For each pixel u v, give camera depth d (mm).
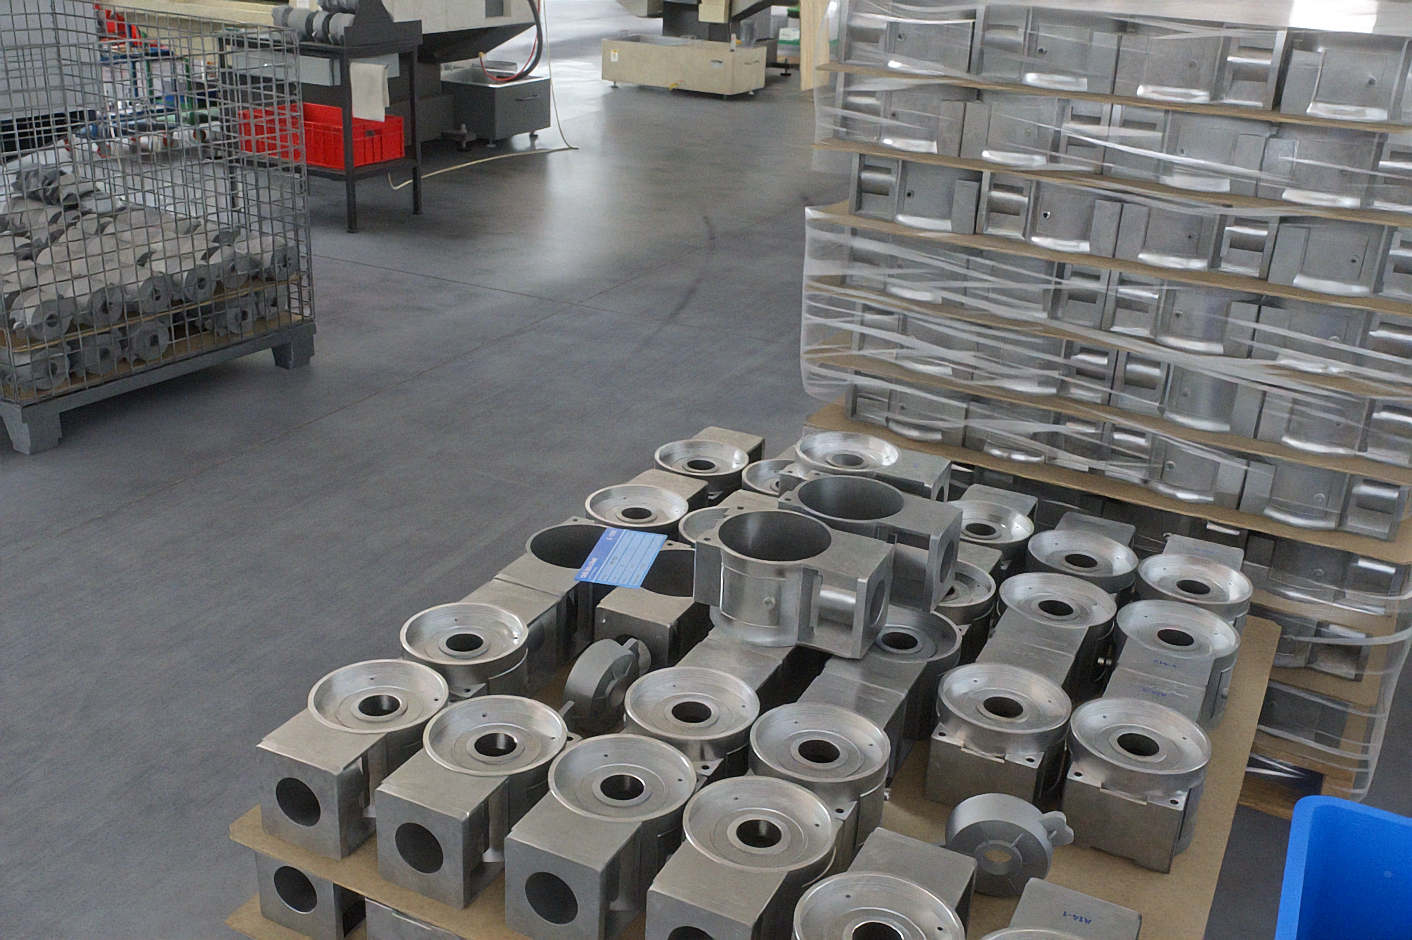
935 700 1944
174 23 7084
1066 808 1745
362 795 1709
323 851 1665
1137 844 1719
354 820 1716
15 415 3683
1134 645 1983
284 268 4344
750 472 2526
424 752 1655
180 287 4044
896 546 2043
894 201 2583
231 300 4216
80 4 5191
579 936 1521
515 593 2033
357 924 1748
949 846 1639
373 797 1722
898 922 1449
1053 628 2018
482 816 1628
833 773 1688
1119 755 1756
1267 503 2406
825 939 1418
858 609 1868
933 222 2521
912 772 1889
